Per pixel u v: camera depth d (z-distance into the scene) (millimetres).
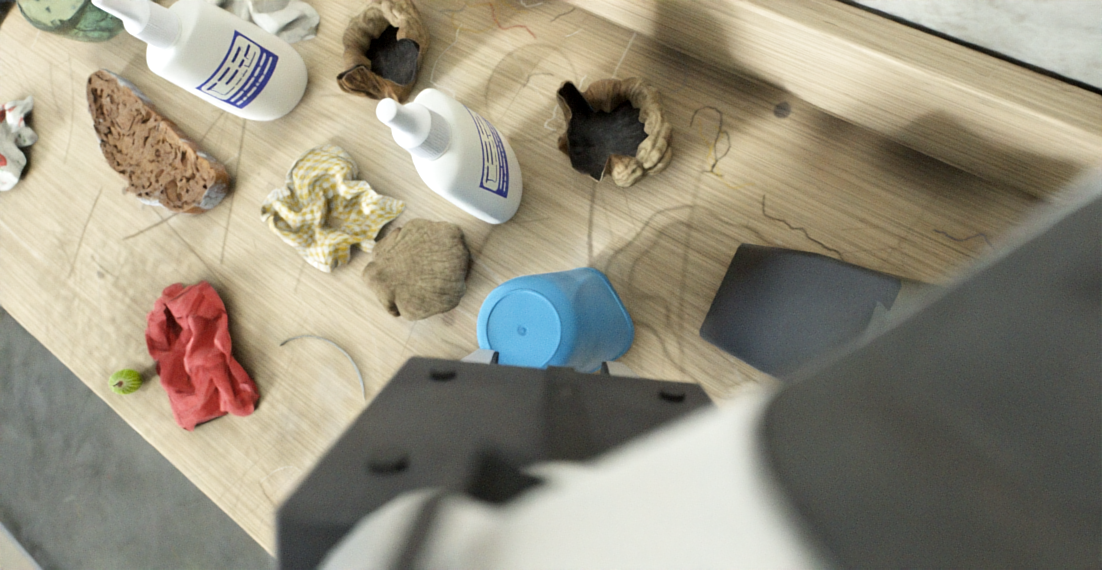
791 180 287
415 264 317
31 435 1778
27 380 1788
